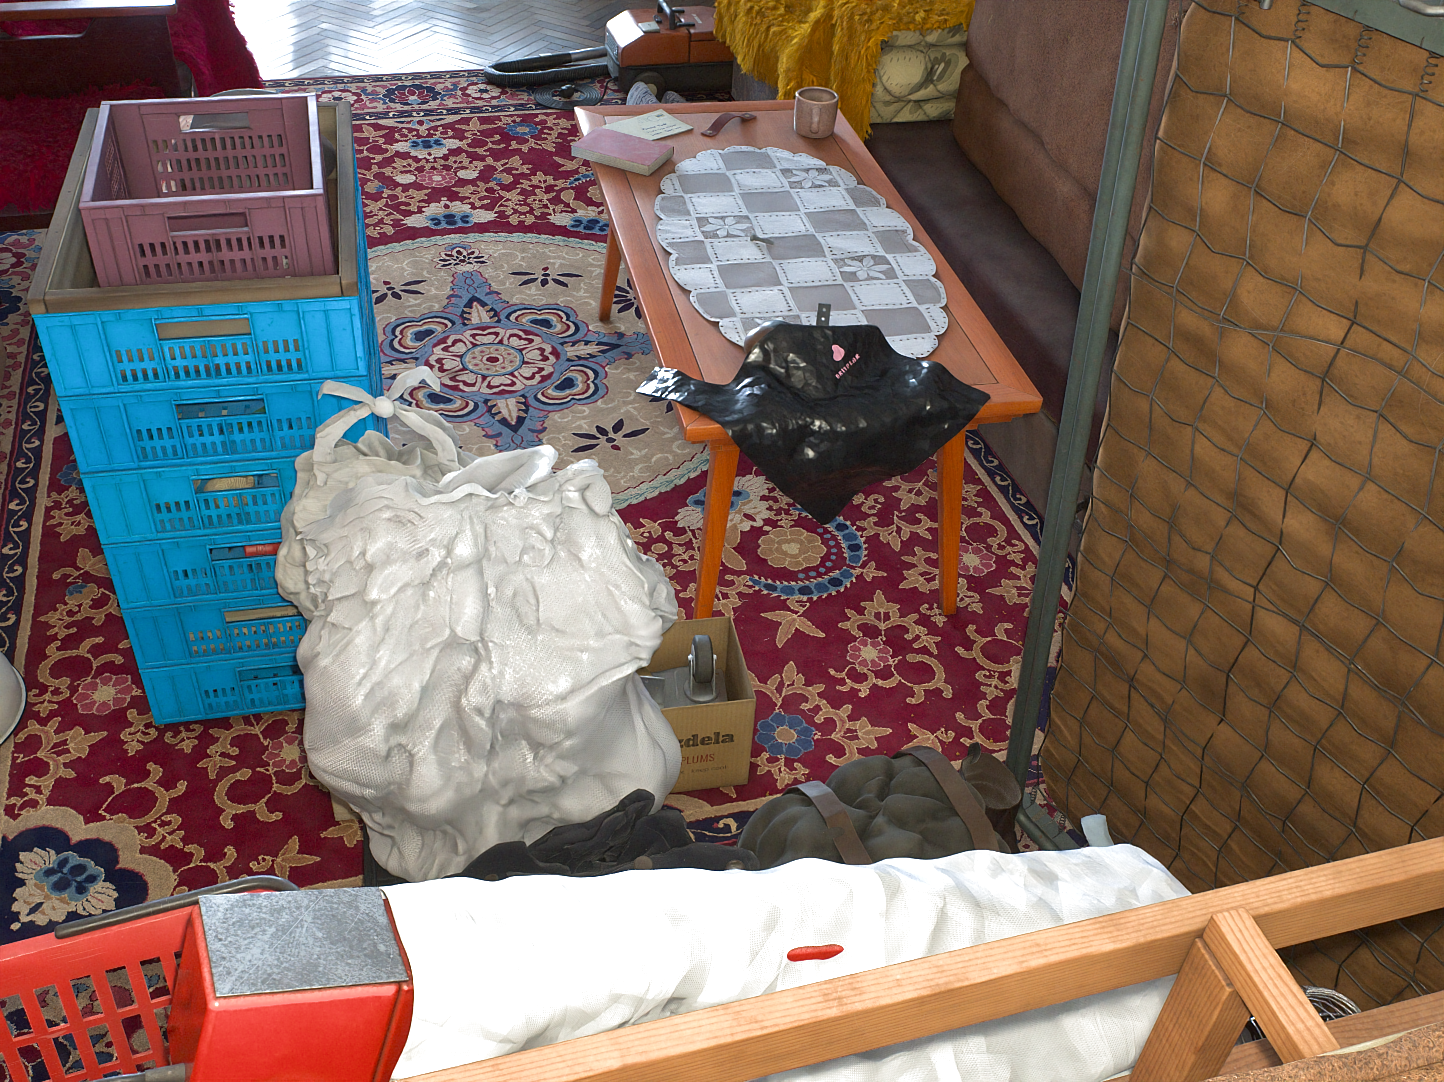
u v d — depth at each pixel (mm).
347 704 1499
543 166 3933
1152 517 1618
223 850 2052
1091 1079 1144
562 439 2909
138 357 1818
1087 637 1845
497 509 1531
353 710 1499
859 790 1703
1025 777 2063
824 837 1620
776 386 2150
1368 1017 950
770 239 2578
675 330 2308
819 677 2405
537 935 914
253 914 858
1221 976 754
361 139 4003
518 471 1577
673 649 2244
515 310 3307
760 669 2412
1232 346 1398
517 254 3523
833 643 2473
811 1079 1015
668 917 947
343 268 1820
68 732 2212
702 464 2869
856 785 1709
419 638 1518
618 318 3306
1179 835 1829
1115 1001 1179
